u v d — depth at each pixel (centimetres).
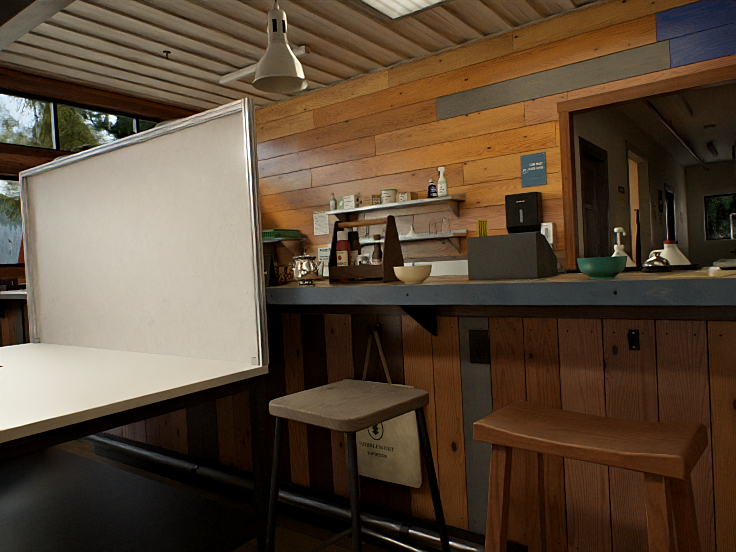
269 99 650.0
